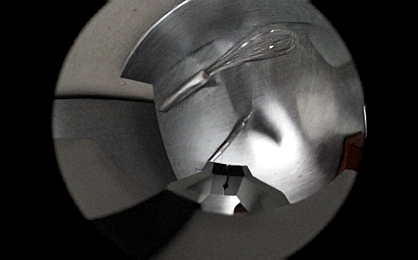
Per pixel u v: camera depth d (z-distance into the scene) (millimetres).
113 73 109
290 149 92
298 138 87
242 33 106
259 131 112
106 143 122
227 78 126
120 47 70
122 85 163
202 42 129
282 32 72
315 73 61
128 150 176
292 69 82
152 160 234
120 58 91
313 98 71
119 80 141
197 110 149
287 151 95
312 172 68
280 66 91
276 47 87
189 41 118
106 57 63
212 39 126
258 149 113
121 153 154
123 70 106
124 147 168
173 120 173
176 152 175
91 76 61
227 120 130
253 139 116
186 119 159
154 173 221
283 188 92
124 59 101
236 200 127
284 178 93
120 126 172
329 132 55
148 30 65
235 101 124
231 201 131
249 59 110
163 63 149
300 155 84
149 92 265
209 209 153
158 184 214
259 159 113
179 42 113
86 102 74
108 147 124
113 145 139
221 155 136
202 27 94
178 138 170
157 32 76
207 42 132
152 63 135
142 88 226
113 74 112
